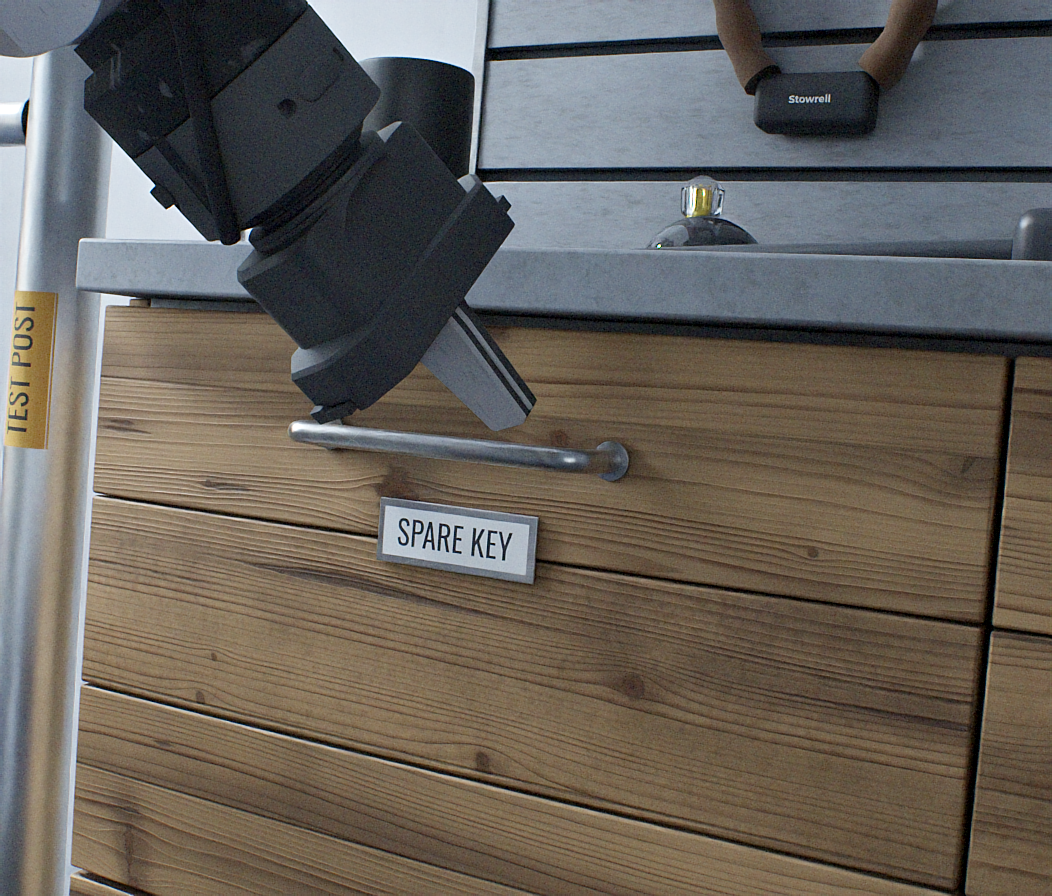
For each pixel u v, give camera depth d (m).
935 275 0.529
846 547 0.563
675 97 1.017
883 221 0.942
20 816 0.933
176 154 0.464
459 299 0.519
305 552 0.696
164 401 0.743
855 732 0.560
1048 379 0.526
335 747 0.687
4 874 0.934
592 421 0.619
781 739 0.575
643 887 0.604
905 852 0.549
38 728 0.935
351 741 0.681
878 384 0.557
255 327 0.713
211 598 0.726
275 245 0.496
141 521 0.751
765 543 0.579
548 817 0.627
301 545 0.697
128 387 0.756
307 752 0.694
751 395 0.583
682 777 0.596
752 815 0.581
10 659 0.930
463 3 1.147
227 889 0.718
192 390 0.733
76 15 0.451
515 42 1.083
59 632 0.941
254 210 0.473
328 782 0.687
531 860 0.631
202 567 0.729
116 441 0.760
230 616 0.719
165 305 0.771
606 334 0.617
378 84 0.818
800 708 0.571
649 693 0.604
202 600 0.729
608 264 0.596
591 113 1.050
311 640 0.693
